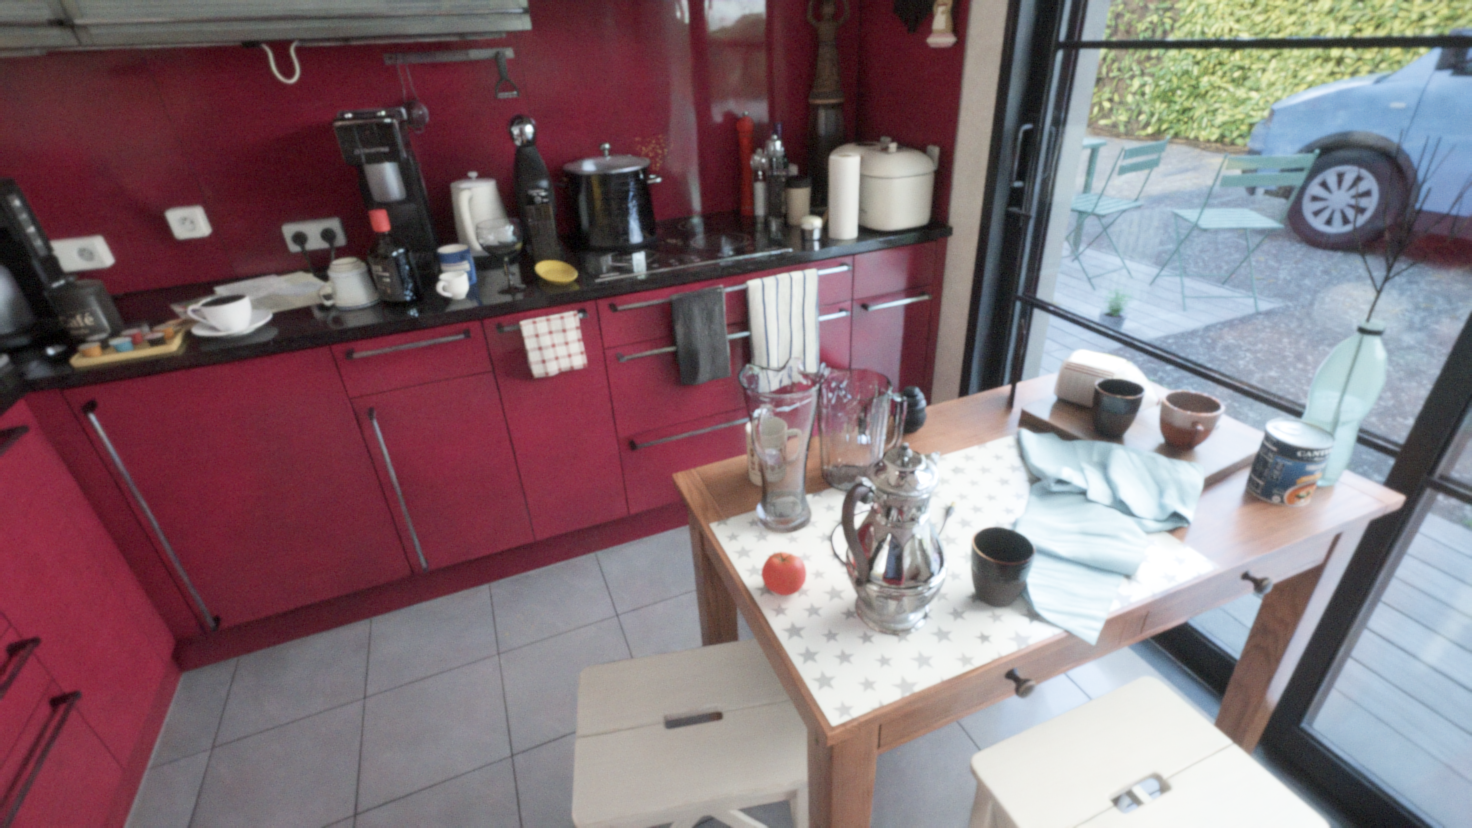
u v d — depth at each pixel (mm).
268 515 1747
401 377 1724
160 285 1929
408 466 1831
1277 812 1013
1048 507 1141
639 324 1907
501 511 1996
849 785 904
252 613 1843
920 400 1333
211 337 1590
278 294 1840
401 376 1723
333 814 1539
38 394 1461
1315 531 1069
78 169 1762
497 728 1708
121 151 1778
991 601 946
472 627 2004
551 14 2002
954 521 1125
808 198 2223
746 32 2228
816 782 941
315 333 1589
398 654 1929
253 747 1697
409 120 1863
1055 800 1039
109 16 1536
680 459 2159
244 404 1615
